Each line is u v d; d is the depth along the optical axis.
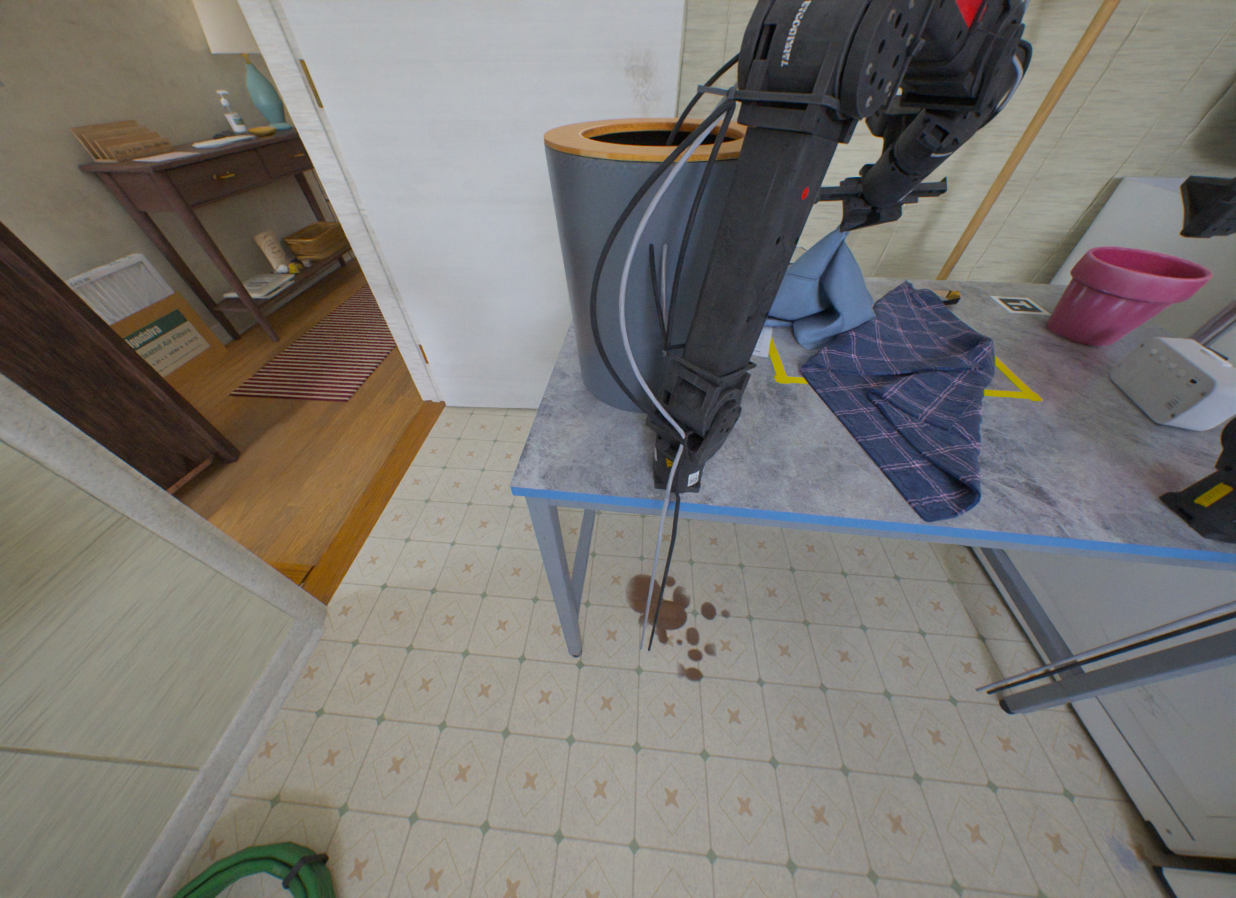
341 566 1.158
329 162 1.073
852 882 0.716
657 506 0.449
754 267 0.291
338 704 0.918
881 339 0.658
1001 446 0.495
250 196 2.177
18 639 0.527
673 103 0.922
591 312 0.304
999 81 0.356
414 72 0.906
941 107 0.381
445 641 1.014
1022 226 1.147
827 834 0.760
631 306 0.420
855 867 0.730
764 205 0.272
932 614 1.054
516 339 1.413
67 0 1.463
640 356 0.469
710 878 0.721
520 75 0.901
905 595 1.092
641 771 0.829
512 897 0.707
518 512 1.297
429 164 1.036
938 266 1.245
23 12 1.363
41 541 0.543
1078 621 0.882
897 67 0.231
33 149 1.402
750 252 0.290
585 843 0.754
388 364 1.919
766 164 0.263
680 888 0.713
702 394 0.371
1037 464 0.473
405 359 1.560
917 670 0.960
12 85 1.348
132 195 1.602
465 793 0.806
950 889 0.710
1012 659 0.976
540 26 0.842
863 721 0.888
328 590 1.107
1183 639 0.715
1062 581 0.919
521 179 1.050
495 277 1.250
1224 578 0.670
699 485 0.441
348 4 0.834
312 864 0.711
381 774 0.828
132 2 1.644
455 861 0.738
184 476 1.328
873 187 0.483
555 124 0.962
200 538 0.736
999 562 0.936
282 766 0.839
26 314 0.964
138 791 0.670
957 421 0.509
